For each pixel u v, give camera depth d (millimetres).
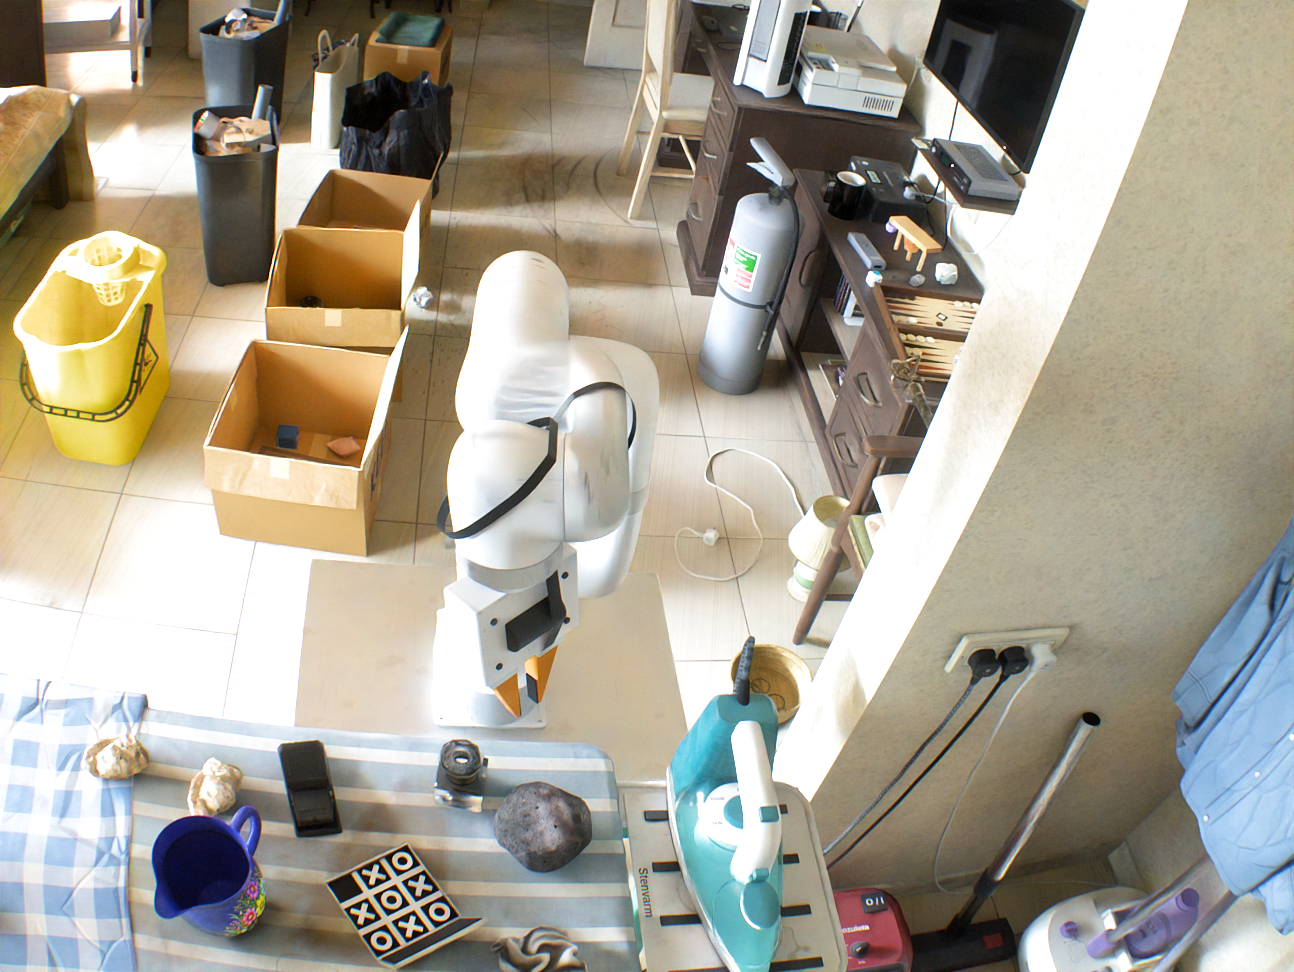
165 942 691
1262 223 889
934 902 1767
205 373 2665
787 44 3110
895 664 1218
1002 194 2538
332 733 953
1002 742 1417
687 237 3728
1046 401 980
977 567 1123
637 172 4266
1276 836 1029
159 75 4285
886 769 1399
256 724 935
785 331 3281
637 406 887
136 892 723
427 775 941
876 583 1289
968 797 1524
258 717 1825
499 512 630
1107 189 857
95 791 797
